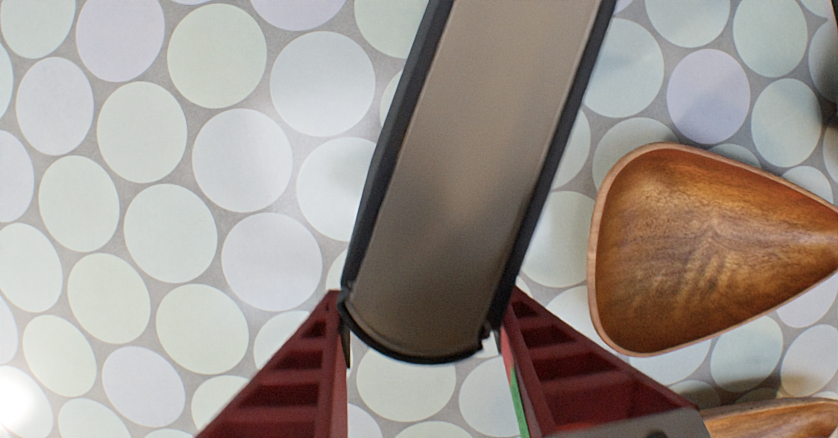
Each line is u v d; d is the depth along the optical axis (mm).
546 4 140
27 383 335
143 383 350
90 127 335
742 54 399
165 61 341
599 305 360
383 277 139
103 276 342
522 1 140
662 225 390
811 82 410
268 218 358
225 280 356
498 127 141
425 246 140
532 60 141
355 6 358
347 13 357
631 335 368
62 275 337
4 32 320
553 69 142
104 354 344
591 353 134
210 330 356
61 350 339
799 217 390
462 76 139
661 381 407
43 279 335
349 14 357
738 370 417
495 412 389
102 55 334
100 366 344
